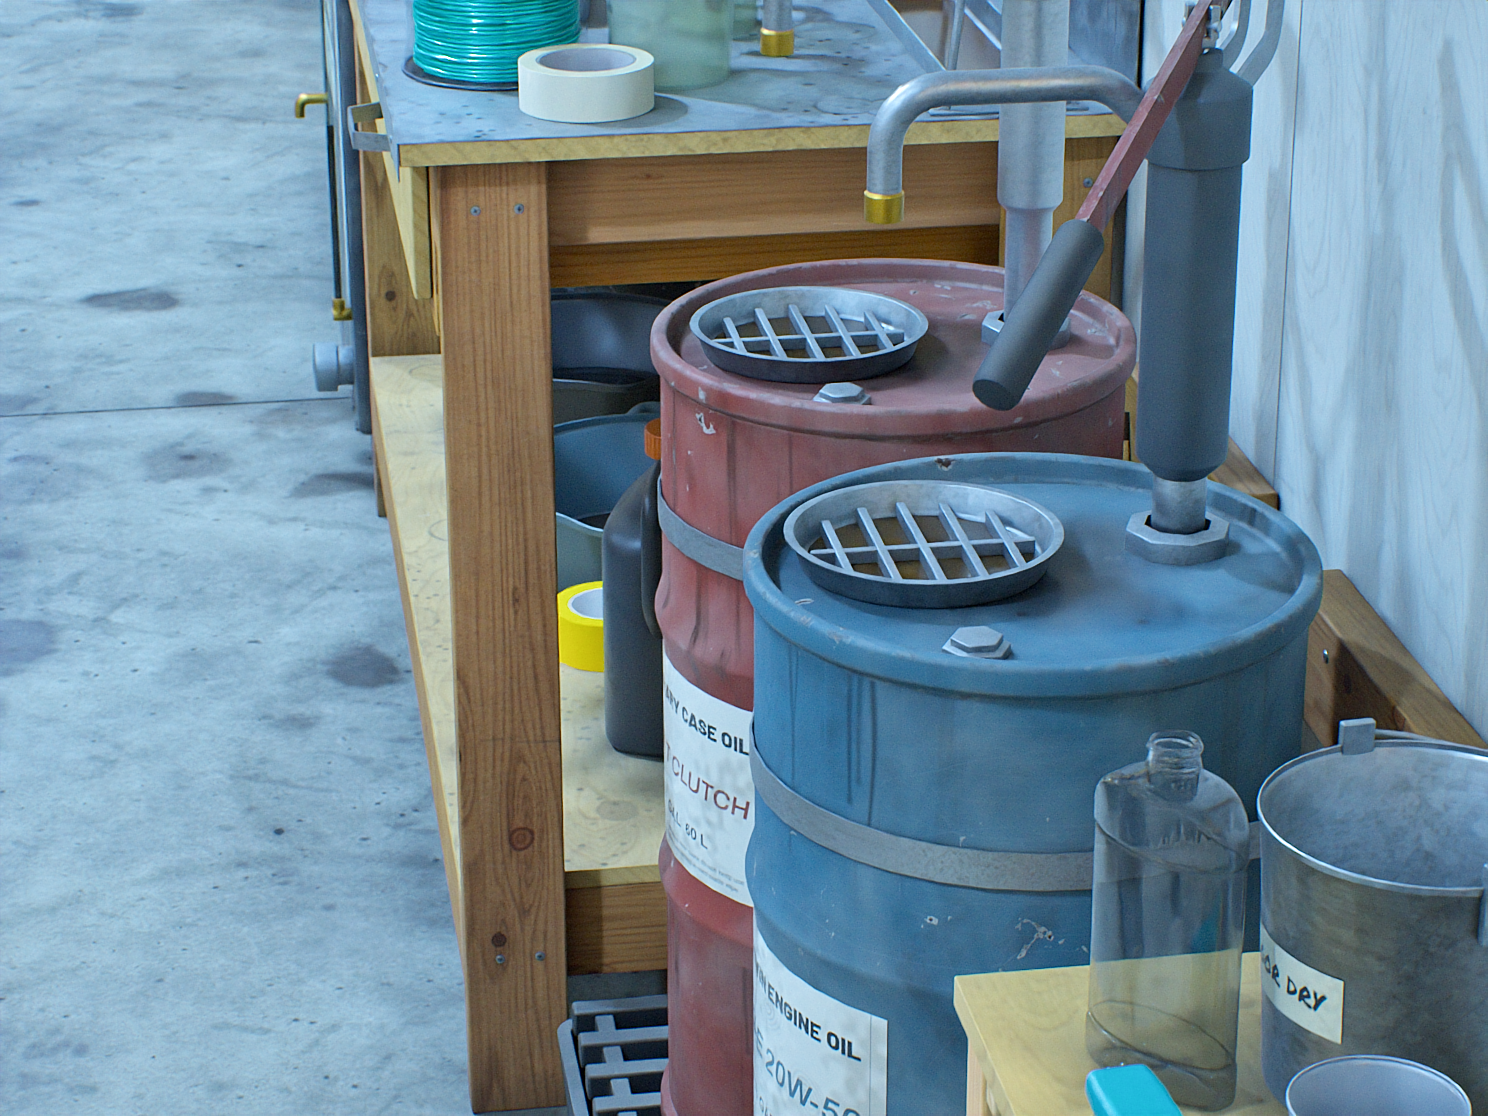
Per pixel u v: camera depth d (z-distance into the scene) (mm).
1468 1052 1657
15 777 3723
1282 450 2486
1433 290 2153
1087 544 2203
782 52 2462
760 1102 2258
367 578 4241
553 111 2778
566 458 3814
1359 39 2264
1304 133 2391
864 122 2777
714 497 2488
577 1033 2956
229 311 5219
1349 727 1756
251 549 4330
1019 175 2516
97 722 3853
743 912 2592
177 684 3948
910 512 2246
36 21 6965
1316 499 2414
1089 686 1990
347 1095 3113
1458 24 2082
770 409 2417
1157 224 2104
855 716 2049
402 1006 3262
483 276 2794
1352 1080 1608
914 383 2492
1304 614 2073
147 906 3449
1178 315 2115
